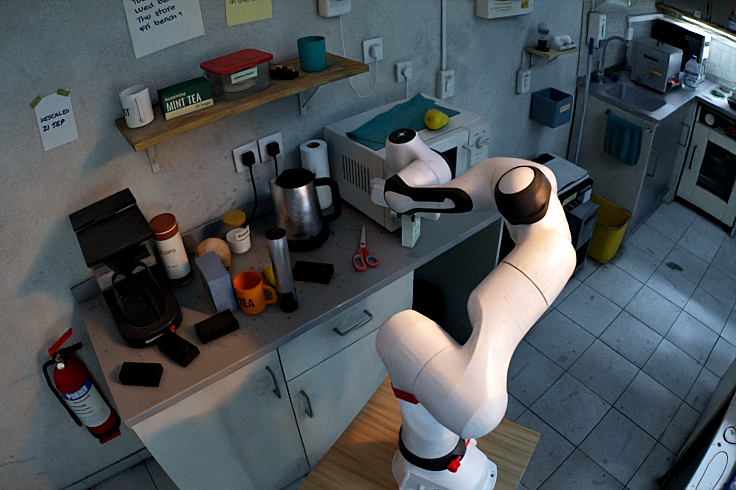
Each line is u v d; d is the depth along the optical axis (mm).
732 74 2713
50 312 1340
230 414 1314
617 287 2535
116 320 1261
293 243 1512
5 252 1158
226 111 1171
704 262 2620
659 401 1910
